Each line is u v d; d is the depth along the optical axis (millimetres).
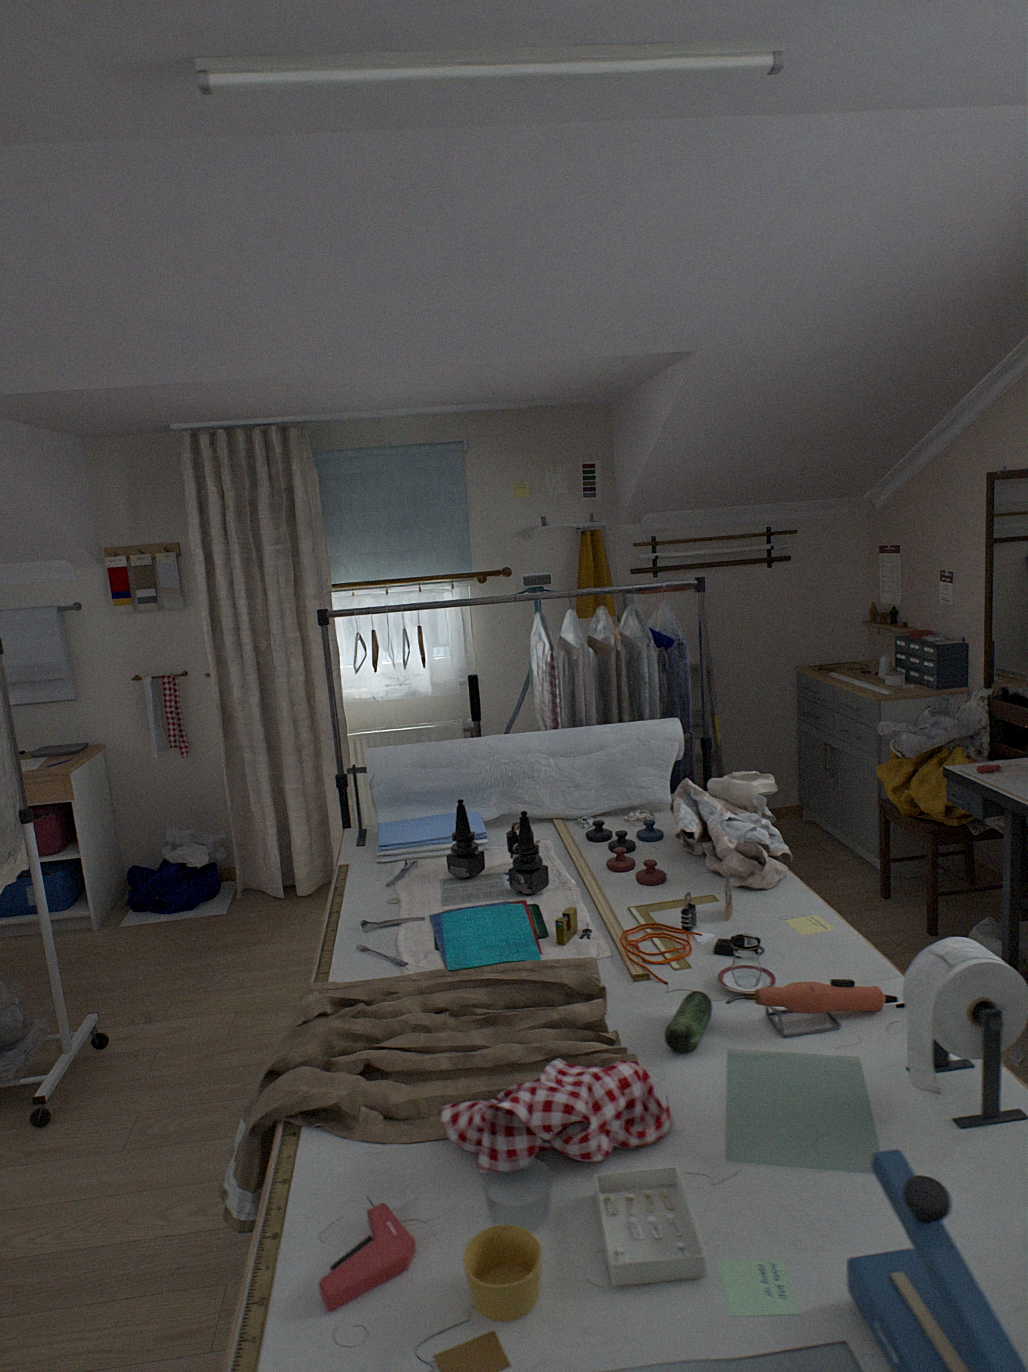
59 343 2845
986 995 1276
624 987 1713
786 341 3293
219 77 1830
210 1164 2675
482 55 1871
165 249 2508
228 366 3060
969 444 3982
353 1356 993
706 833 2387
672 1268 1053
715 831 2275
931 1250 875
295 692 4490
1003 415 3739
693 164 2425
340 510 4611
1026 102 2341
